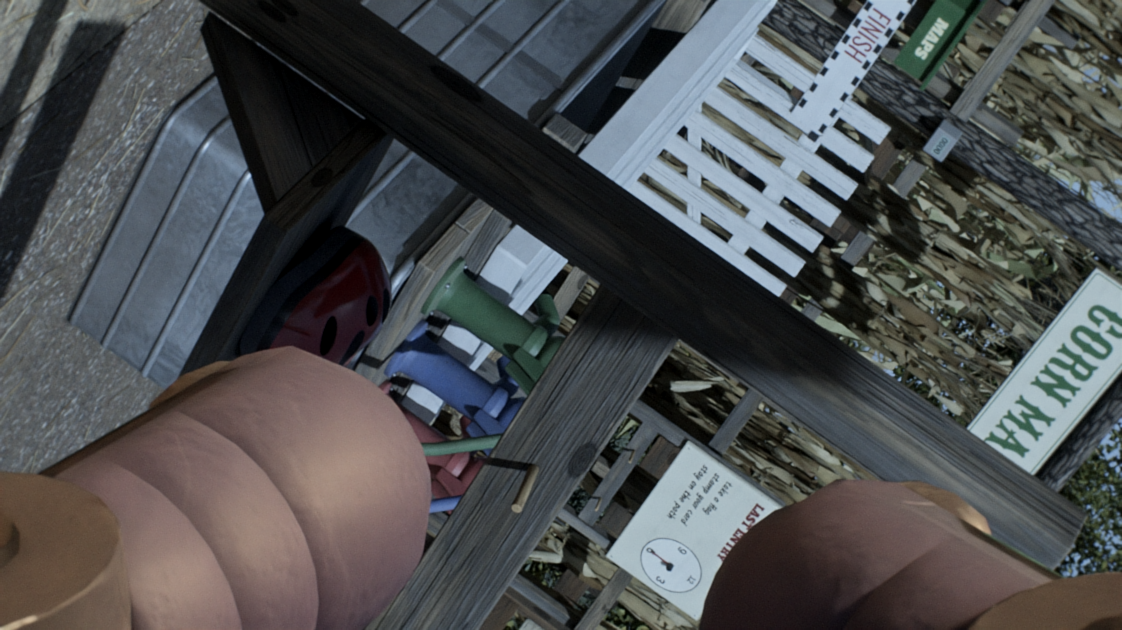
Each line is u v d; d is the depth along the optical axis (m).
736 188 10.599
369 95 3.074
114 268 5.884
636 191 10.785
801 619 0.101
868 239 11.891
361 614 0.101
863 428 3.027
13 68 4.538
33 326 5.790
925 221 11.599
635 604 12.133
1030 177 10.131
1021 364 10.482
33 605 0.088
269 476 0.097
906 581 0.100
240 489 0.096
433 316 6.004
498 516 3.321
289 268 3.076
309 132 3.039
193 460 0.096
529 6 6.372
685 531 11.410
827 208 10.482
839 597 0.101
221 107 5.711
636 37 7.554
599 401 3.178
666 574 11.559
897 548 0.101
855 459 3.051
